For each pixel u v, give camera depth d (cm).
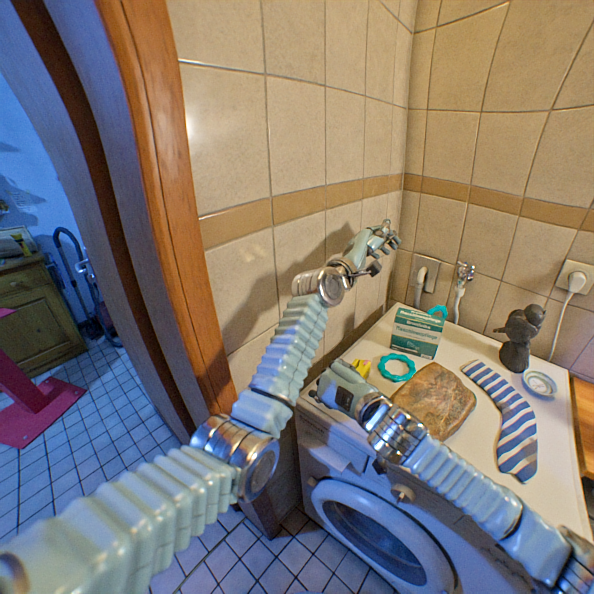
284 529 102.5
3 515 103.5
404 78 64.9
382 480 53.7
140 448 132.2
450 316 91.9
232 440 30.4
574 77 47.3
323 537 99.4
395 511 54.7
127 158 28.2
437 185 76.6
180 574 87.1
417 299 92.9
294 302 45.0
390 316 89.9
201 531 22.4
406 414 34.9
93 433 136.8
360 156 61.8
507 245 69.9
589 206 53.2
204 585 84.7
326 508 77.0
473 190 70.1
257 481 30.1
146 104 23.9
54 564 13.3
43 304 163.3
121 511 17.2
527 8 47.8
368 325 98.9
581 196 53.3
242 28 30.2
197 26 26.6
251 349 55.6
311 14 37.0
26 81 44.5
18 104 151.3
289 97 40.7
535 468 43.1
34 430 134.9
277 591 83.6
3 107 148.0
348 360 73.5
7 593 12.1
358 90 52.7
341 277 47.7
